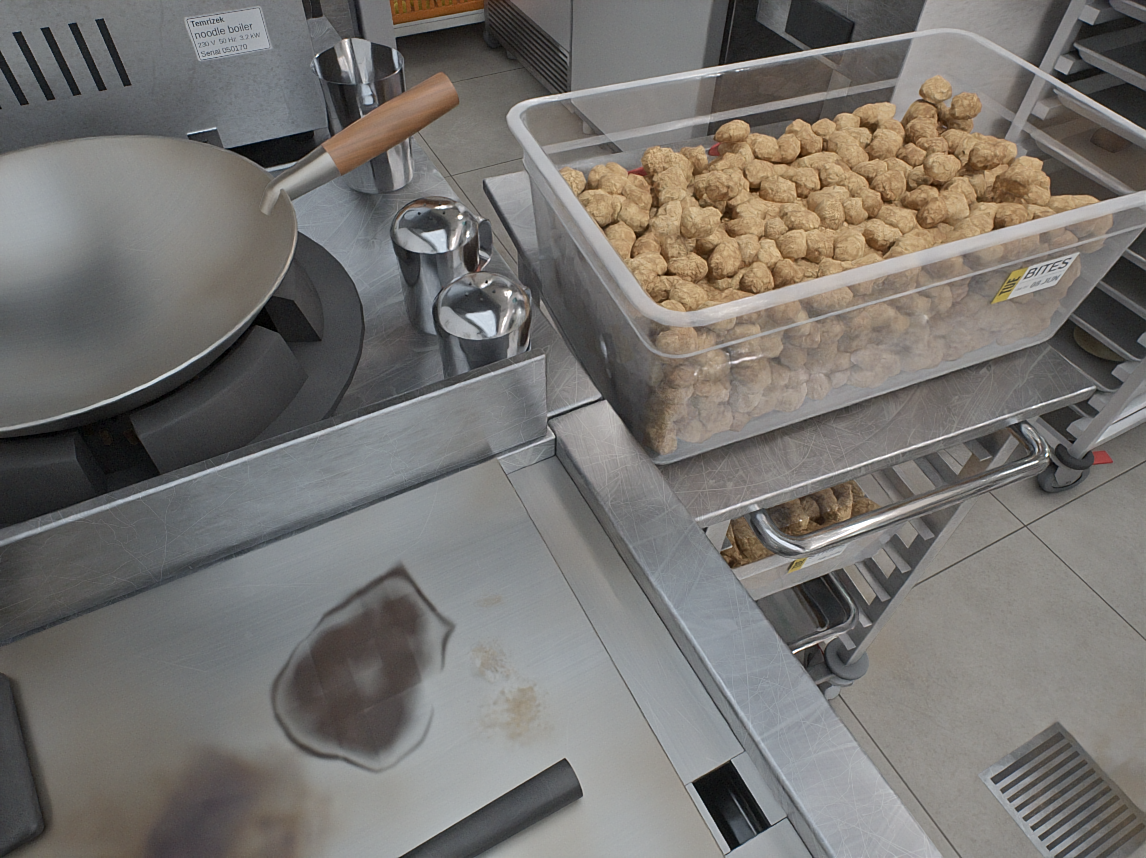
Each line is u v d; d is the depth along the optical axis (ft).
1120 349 4.602
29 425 1.486
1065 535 5.276
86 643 1.518
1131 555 5.182
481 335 1.714
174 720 1.424
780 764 1.412
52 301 2.121
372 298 2.241
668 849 1.302
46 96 2.289
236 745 1.397
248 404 1.835
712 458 2.235
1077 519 5.365
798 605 3.965
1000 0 4.084
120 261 2.201
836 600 3.819
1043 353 2.557
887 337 2.280
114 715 1.427
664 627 1.662
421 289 2.018
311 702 1.446
